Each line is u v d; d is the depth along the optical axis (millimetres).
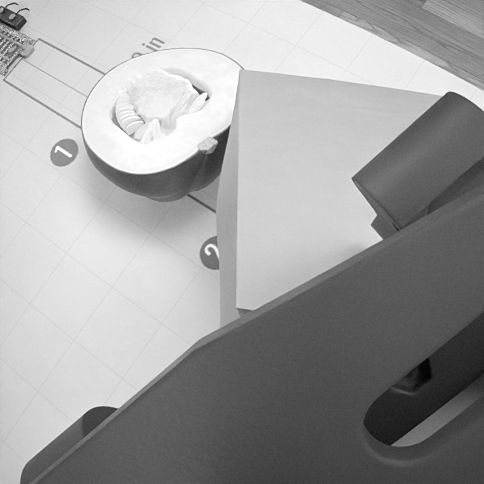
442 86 498
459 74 1446
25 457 451
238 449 50
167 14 560
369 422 65
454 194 77
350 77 512
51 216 511
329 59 520
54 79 555
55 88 552
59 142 532
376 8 1536
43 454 106
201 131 430
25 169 529
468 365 62
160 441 51
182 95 458
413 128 88
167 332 467
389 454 50
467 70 1446
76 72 554
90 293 485
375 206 94
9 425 460
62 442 103
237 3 552
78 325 478
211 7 555
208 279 475
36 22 583
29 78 561
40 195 519
